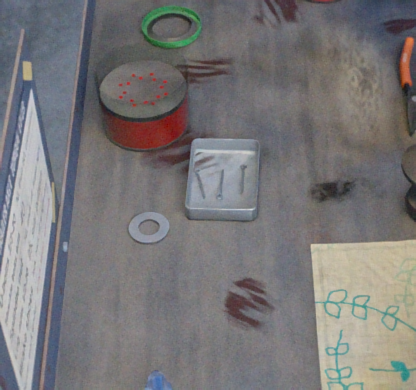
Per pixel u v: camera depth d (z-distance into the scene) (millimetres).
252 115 1460
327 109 1463
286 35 1570
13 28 2985
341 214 1336
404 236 1309
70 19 3002
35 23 2996
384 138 1422
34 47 2926
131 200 1364
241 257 1296
